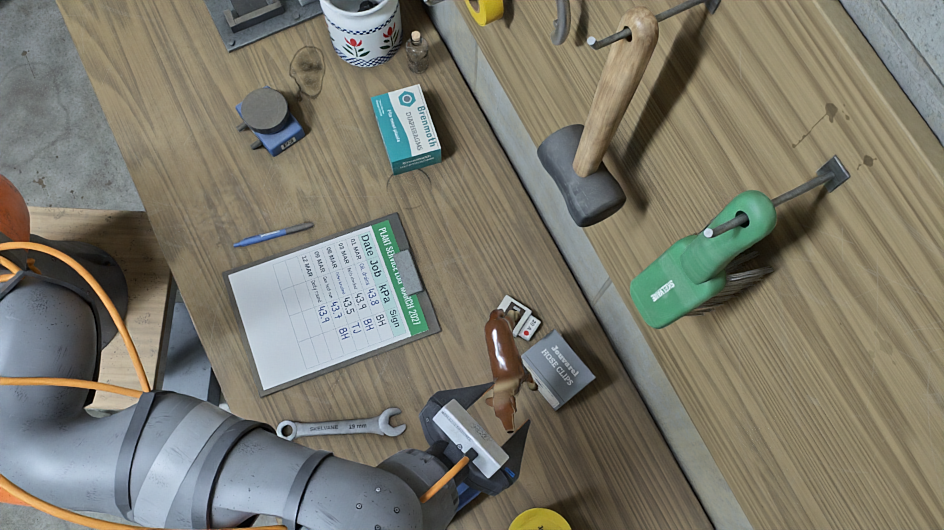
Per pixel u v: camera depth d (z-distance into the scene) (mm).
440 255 1350
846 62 478
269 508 738
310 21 1465
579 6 799
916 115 461
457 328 1316
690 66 649
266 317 1308
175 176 1377
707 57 619
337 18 1318
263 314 1309
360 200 1373
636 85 622
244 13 1456
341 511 734
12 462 766
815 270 612
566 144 813
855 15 476
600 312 1305
